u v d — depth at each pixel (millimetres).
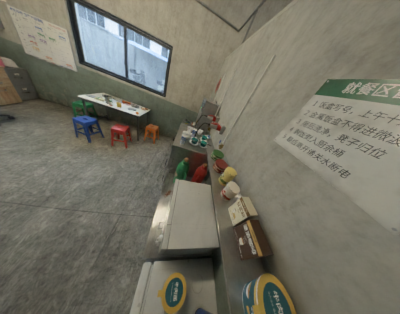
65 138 1800
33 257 800
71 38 1790
